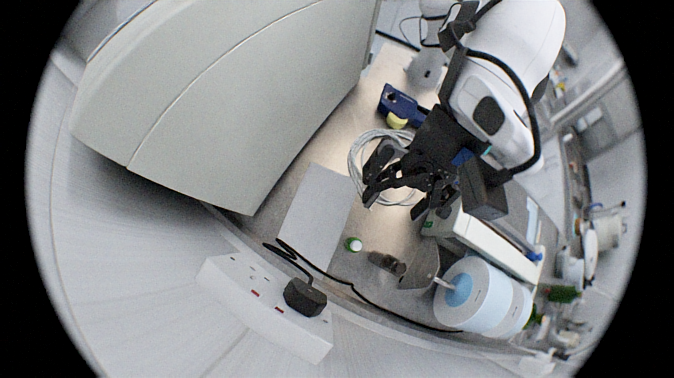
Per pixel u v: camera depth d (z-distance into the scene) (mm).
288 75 242
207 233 250
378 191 222
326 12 207
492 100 89
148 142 103
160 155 122
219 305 119
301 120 371
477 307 206
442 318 264
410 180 198
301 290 163
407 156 185
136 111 79
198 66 113
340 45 311
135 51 53
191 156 162
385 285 383
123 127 73
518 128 72
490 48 86
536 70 69
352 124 520
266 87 217
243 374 61
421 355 196
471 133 135
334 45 293
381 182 215
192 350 54
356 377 106
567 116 587
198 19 81
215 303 118
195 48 98
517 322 178
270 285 175
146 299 59
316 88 344
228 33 116
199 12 77
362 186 451
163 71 85
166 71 87
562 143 664
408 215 442
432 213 409
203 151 177
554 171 727
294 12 163
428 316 353
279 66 212
